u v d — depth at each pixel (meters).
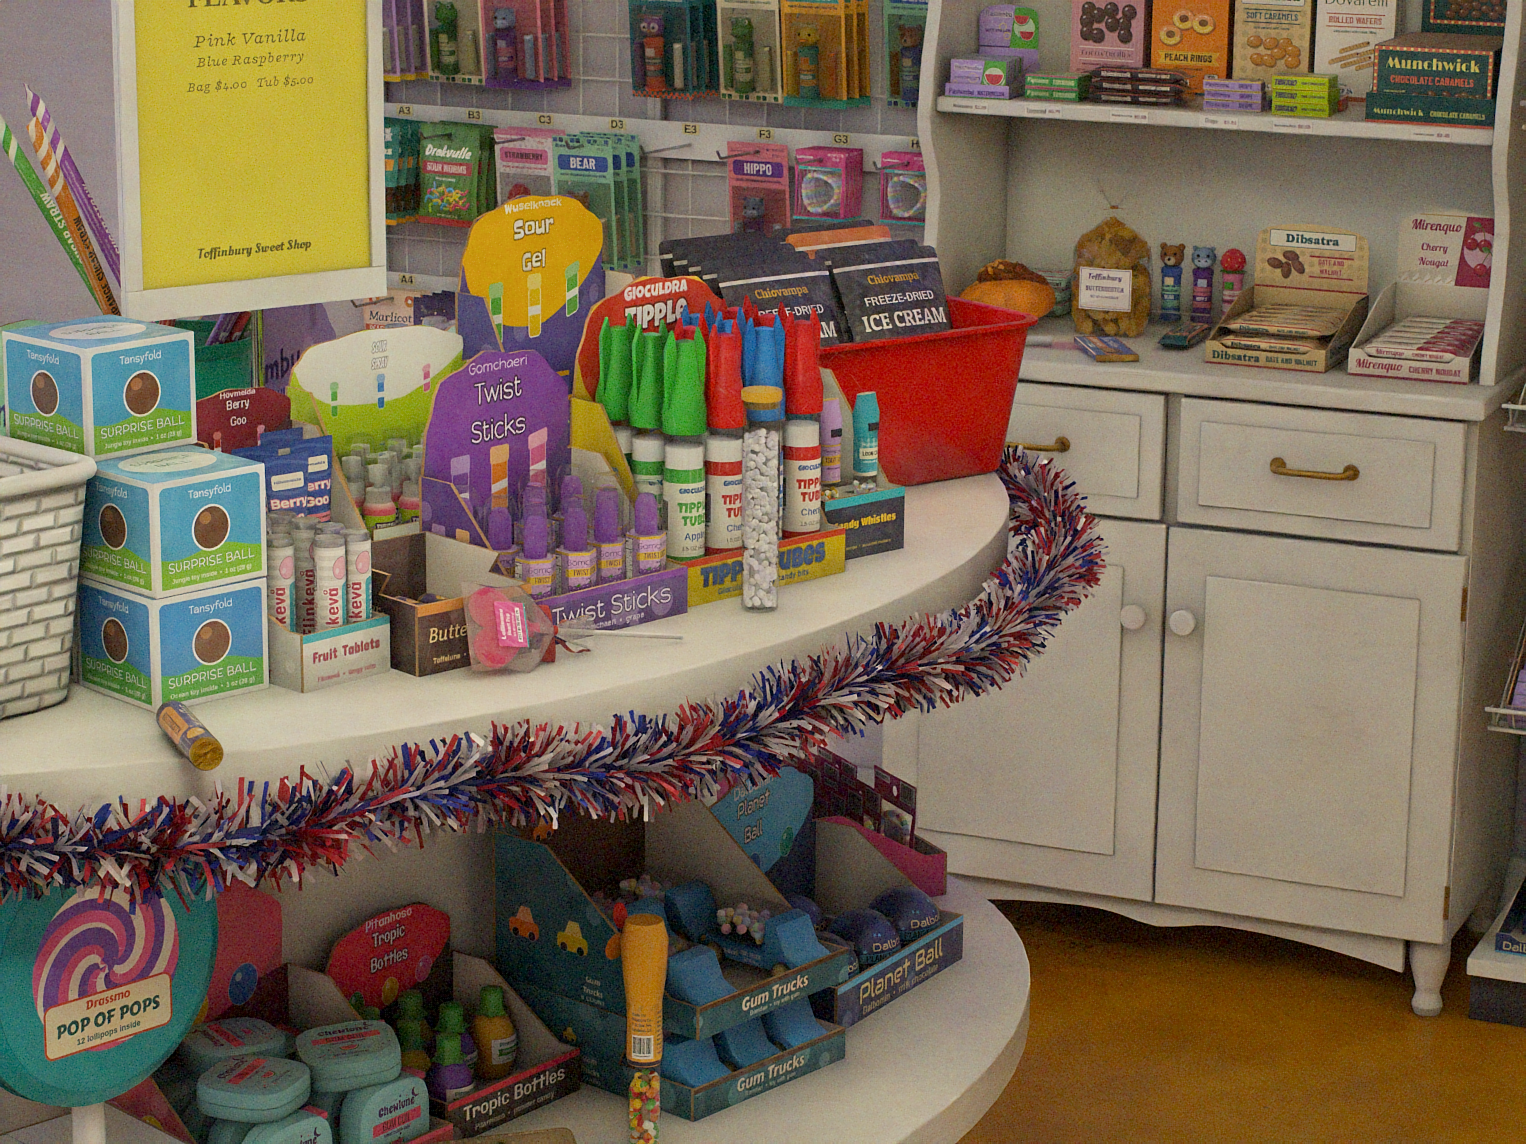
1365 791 4.764
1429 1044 4.743
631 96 5.431
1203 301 5.075
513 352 2.683
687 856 3.014
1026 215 5.212
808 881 3.215
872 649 2.625
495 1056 2.862
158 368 2.467
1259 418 4.714
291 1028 2.790
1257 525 4.748
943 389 3.078
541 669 2.533
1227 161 5.076
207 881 2.429
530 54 5.321
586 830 2.984
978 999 3.069
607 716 2.497
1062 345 4.924
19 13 5.828
